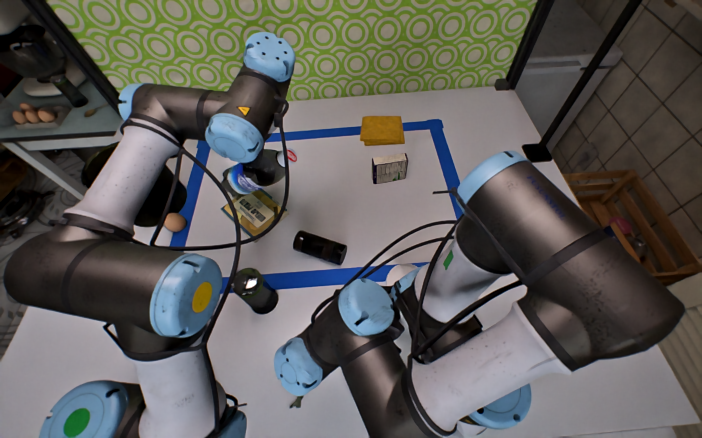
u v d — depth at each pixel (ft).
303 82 3.089
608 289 0.687
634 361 1.844
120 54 2.721
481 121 3.005
